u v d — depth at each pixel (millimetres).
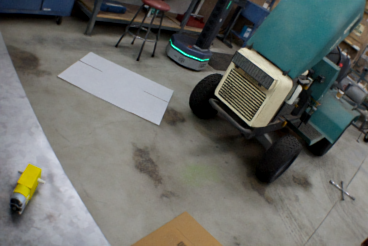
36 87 1920
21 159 350
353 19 1811
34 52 2263
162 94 2656
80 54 2593
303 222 2061
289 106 2441
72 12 3343
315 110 2822
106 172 1632
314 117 2824
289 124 2424
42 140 396
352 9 1723
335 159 3354
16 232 269
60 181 357
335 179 2908
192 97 2481
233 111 2148
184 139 2257
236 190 2035
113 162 1722
